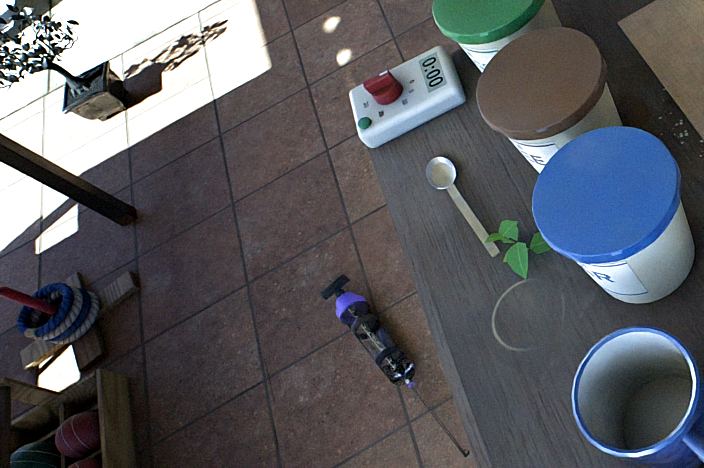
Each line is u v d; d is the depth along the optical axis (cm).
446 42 213.5
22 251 210.8
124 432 165.9
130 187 213.9
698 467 47.6
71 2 276.0
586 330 54.6
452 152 67.0
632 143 48.7
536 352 54.6
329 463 153.7
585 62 53.5
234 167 207.6
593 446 50.0
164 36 249.7
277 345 172.5
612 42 69.3
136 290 192.0
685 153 60.7
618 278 49.5
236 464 158.9
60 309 180.5
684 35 67.0
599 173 48.0
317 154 202.3
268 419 162.7
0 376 188.2
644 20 69.2
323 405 161.2
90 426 161.5
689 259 53.8
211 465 160.2
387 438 153.5
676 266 51.9
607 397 46.8
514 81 54.3
